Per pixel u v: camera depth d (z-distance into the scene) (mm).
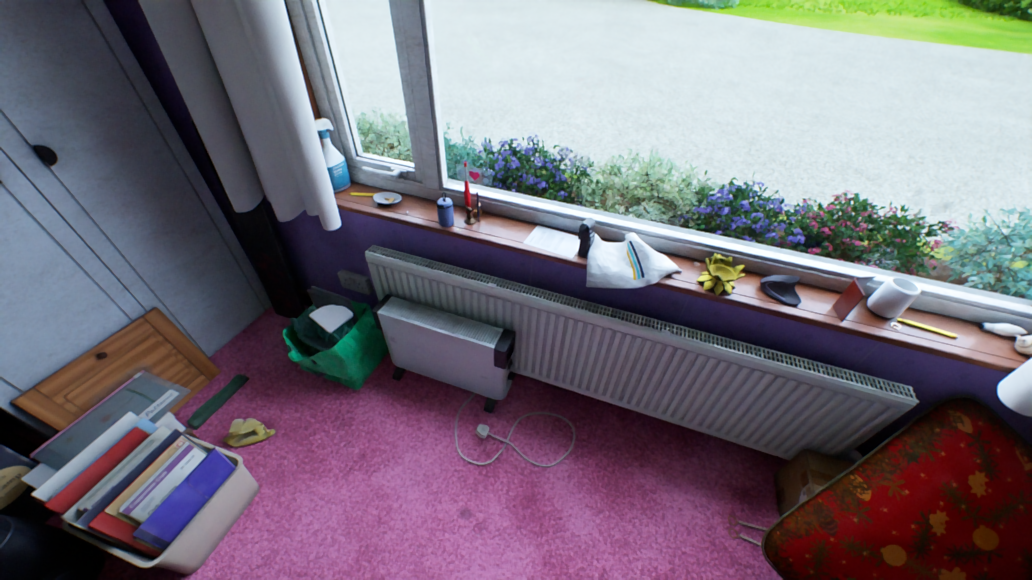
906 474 1077
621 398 1535
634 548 1302
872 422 1182
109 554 1236
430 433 1571
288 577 1208
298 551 1260
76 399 1316
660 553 1294
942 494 1043
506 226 1384
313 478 1426
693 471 1499
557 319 1368
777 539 1161
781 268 1202
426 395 1697
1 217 1080
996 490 1026
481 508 1374
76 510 1055
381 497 1388
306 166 1215
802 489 1296
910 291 1083
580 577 1236
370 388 1714
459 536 1307
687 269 1242
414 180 1486
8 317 1142
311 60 1290
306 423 1582
